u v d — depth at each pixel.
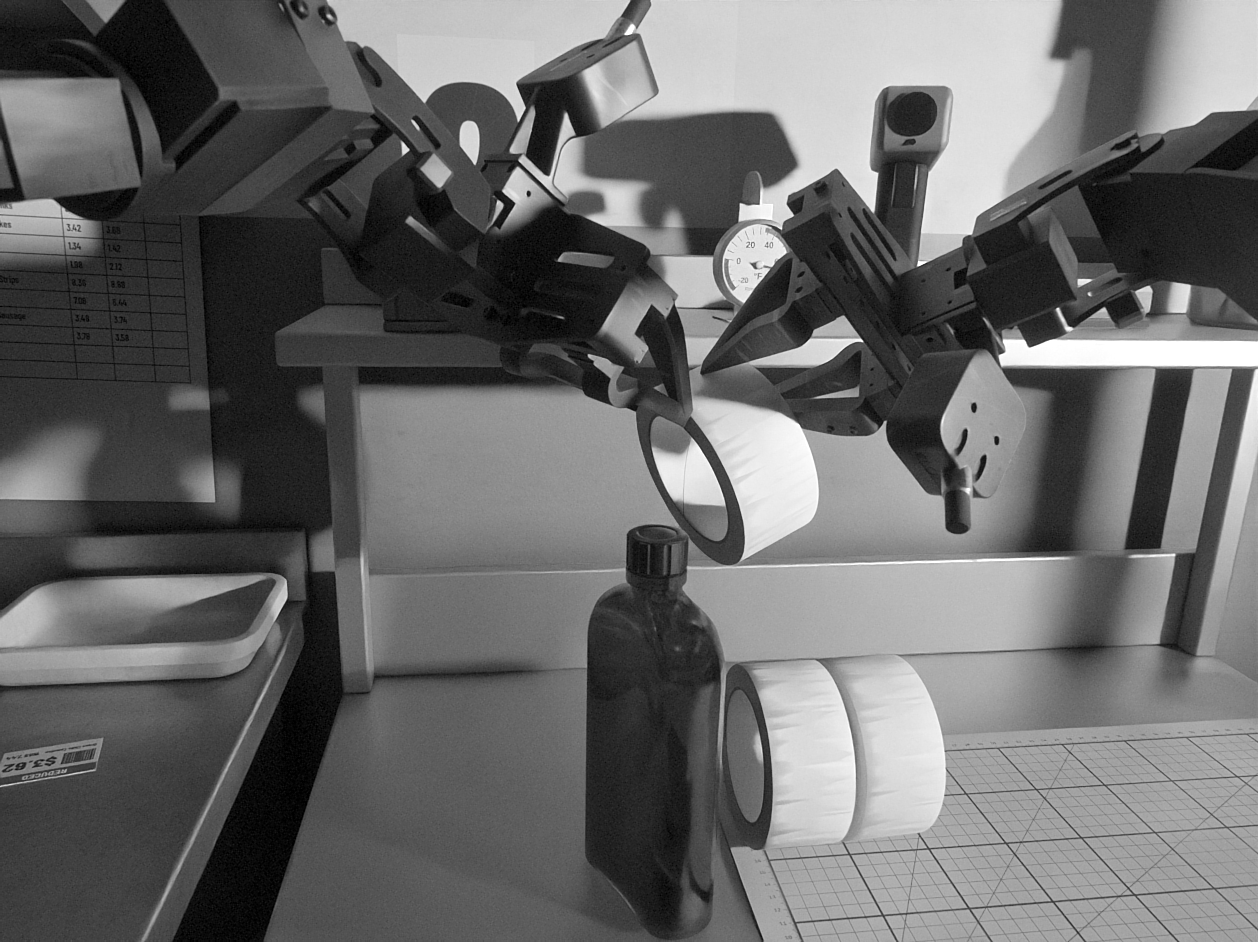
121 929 0.405
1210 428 0.831
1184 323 0.693
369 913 0.499
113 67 0.238
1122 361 0.594
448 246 0.347
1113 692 0.757
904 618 0.801
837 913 0.504
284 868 0.784
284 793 0.787
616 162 0.702
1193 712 0.729
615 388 0.397
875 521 0.811
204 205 0.293
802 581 0.778
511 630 0.754
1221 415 0.829
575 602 0.755
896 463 0.799
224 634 0.677
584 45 0.414
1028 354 0.584
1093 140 0.747
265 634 0.642
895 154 0.583
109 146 0.233
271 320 0.698
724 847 0.559
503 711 0.704
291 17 0.269
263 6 0.262
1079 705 0.735
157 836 0.465
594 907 0.508
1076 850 0.560
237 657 0.612
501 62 0.516
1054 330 0.385
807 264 0.412
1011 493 0.822
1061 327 0.384
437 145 0.345
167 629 0.682
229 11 0.249
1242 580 0.879
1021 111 0.733
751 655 0.790
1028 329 0.389
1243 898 0.523
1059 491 0.828
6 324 0.672
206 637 0.671
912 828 0.537
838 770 0.509
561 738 0.670
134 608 0.708
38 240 0.660
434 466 0.745
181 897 0.448
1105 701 0.742
